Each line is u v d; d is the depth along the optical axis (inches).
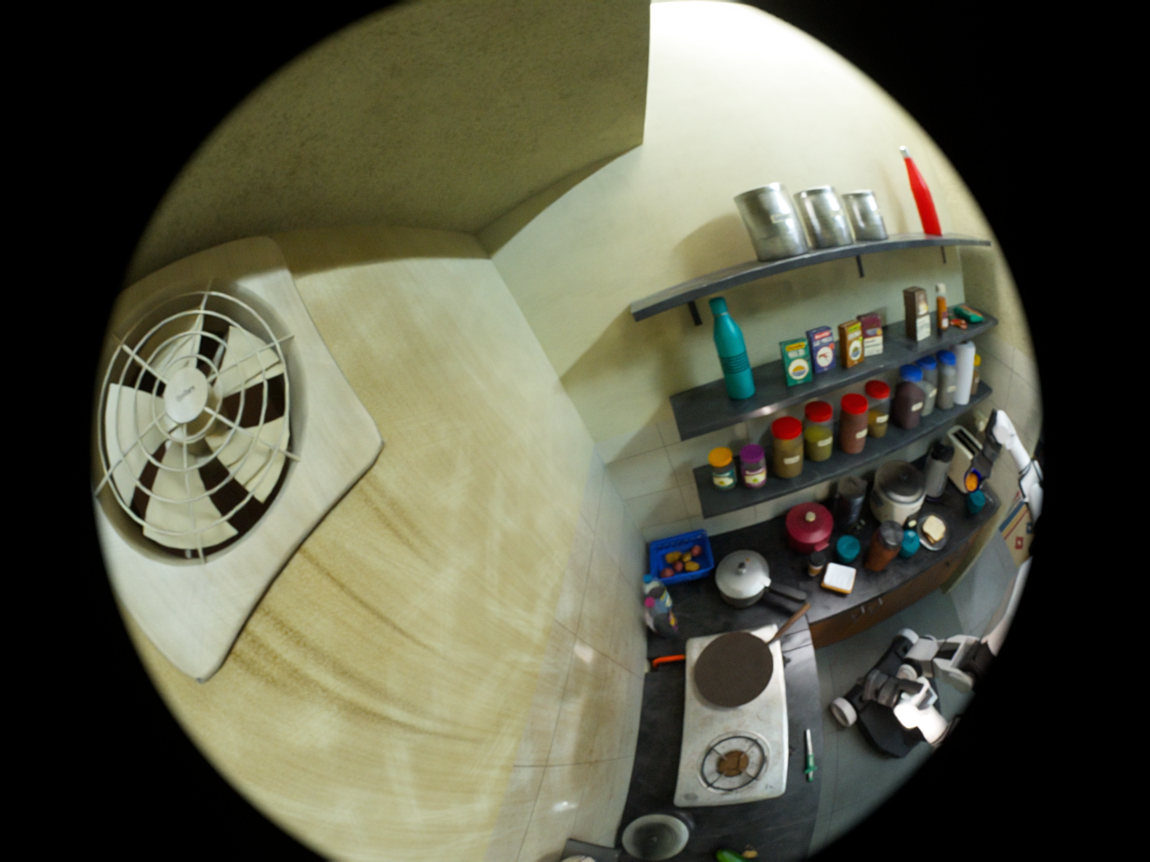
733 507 28.90
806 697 15.93
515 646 14.73
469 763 7.79
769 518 40.27
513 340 26.68
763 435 32.41
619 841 8.99
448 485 14.86
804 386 20.38
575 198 21.70
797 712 15.10
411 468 12.94
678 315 27.01
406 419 13.42
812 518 30.73
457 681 10.33
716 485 31.76
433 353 16.39
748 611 30.55
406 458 12.82
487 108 7.07
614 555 33.53
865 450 21.72
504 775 8.66
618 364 31.83
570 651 19.25
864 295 17.79
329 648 6.19
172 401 2.37
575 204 22.11
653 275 25.15
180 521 2.72
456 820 4.47
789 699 17.20
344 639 6.93
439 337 17.21
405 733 6.57
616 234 23.38
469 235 24.19
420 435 14.03
